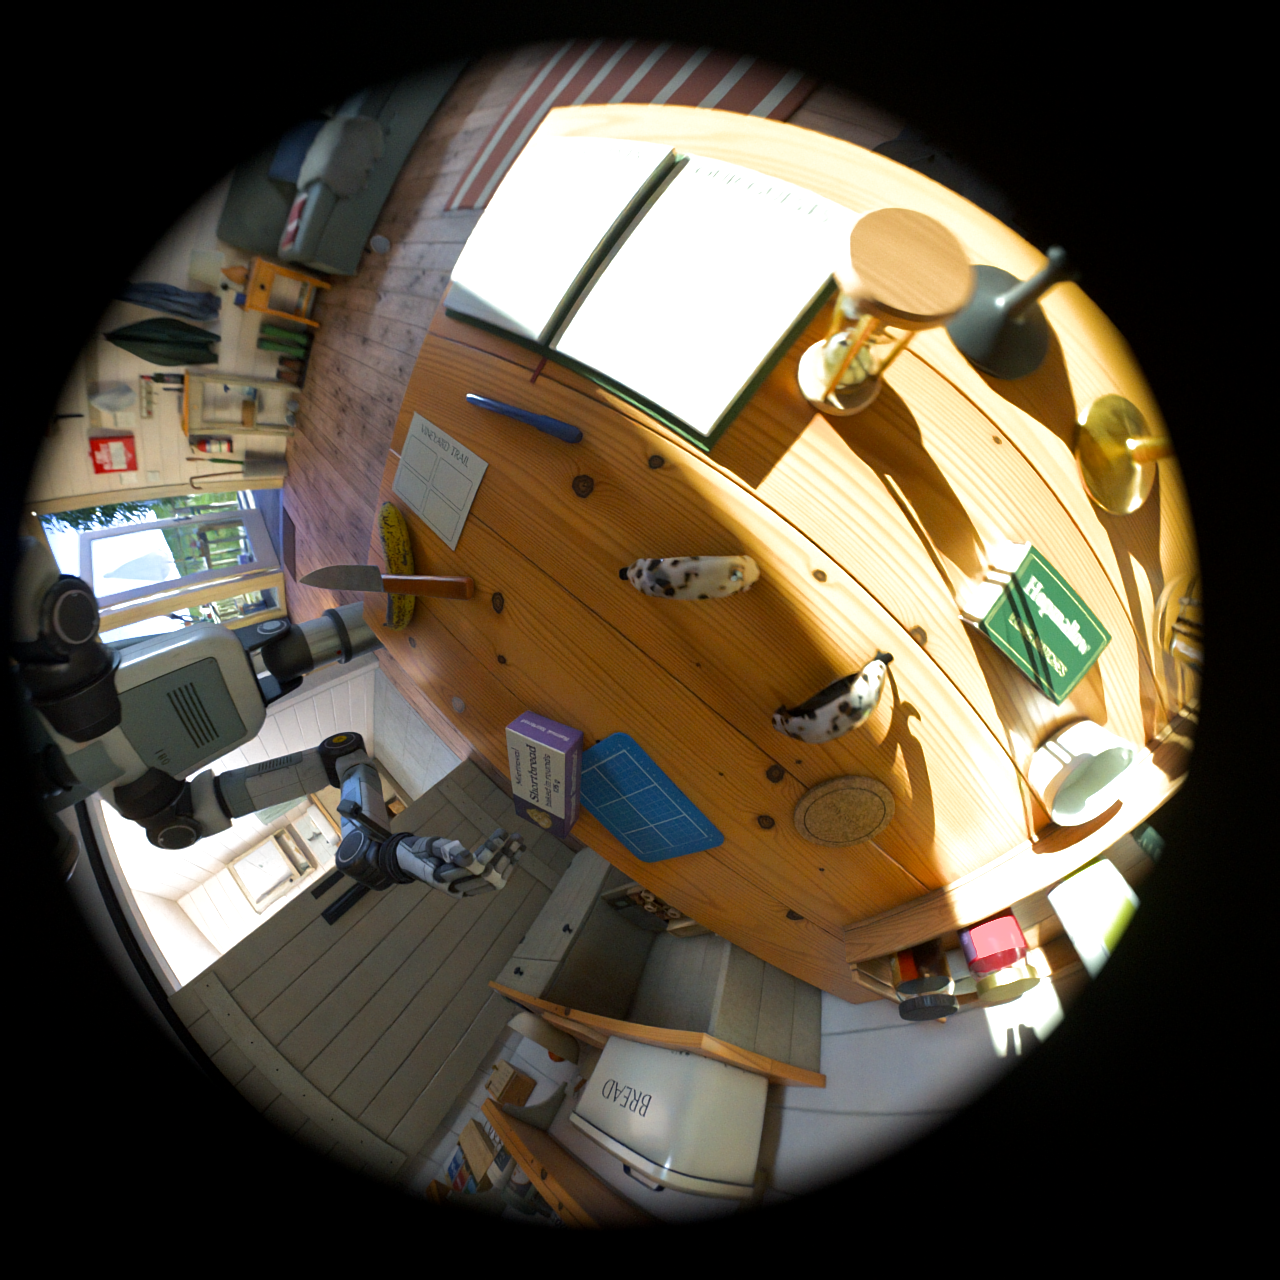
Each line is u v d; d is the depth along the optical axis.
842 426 0.151
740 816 0.272
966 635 0.149
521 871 1.471
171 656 0.225
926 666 0.168
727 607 0.221
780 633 0.210
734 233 0.119
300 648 0.437
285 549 2.467
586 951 0.798
